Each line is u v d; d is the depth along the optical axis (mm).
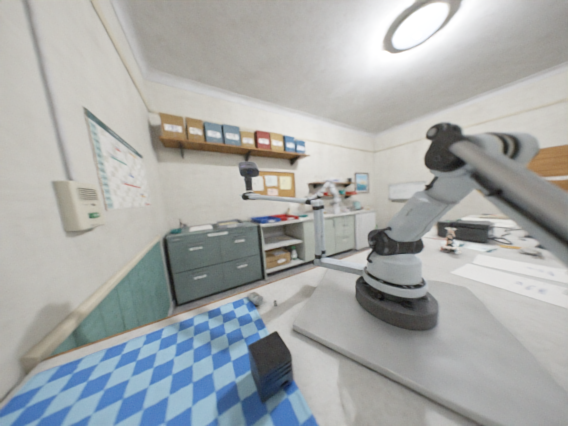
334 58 1447
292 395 215
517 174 125
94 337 429
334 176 2912
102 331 463
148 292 856
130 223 773
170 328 339
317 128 2628
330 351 275
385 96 2050
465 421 185
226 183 1971
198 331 328
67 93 470
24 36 359
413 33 1185
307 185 2613
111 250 580
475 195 2290
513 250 680
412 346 264
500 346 257
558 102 1698
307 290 455
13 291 272
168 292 1277
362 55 1428
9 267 271
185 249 1368
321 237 490
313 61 1470
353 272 419
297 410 200
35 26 379
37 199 336
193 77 1599
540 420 174
